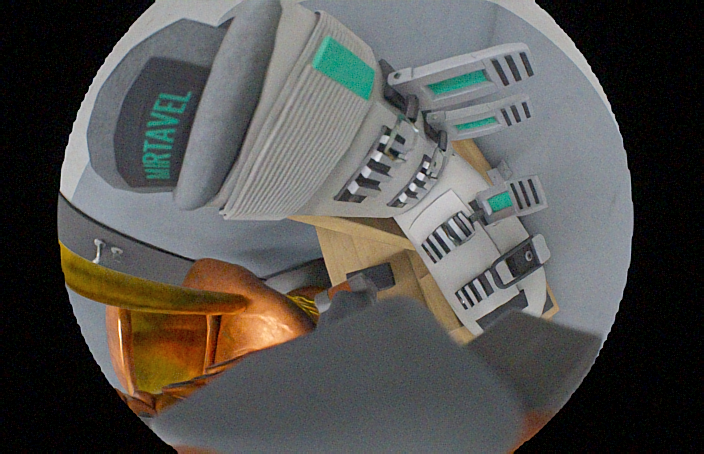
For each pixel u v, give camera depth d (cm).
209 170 6.4
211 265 54.8
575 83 12.6
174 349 32.4
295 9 5.7
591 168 16.5
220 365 31.5
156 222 43.9
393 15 21.1
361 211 14.7
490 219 14.8
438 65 7.8
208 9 12.8
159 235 49.4
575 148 19.0
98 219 30.0
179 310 27.6
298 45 5.8
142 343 23.9
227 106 5.2
